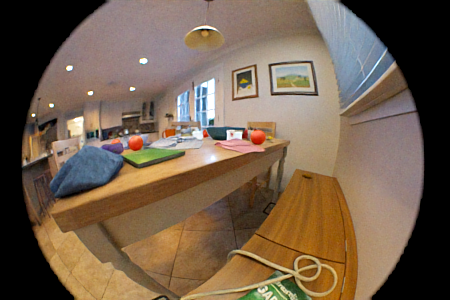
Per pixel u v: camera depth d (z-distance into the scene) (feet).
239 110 5.396
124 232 0.495
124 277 0.993
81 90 3.074
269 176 4.654
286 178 4.606
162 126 12.525
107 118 8.623
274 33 2.580
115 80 4.956
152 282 0.601
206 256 2.111
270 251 0.957
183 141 2.225
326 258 0.625
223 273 0.752
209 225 3.149
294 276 0.587
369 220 0.497
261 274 0.704
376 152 0.620
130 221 0.535
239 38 3.469
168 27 2.129
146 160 0.765
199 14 1.700
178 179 0.644
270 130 4.634
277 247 0.991
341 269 0.381
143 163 0.723
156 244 2.232
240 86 4.926
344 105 1.411
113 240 0.420
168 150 1.148
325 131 3.078
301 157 3.982
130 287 0.831
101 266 0.879
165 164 0.795
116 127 10.539
